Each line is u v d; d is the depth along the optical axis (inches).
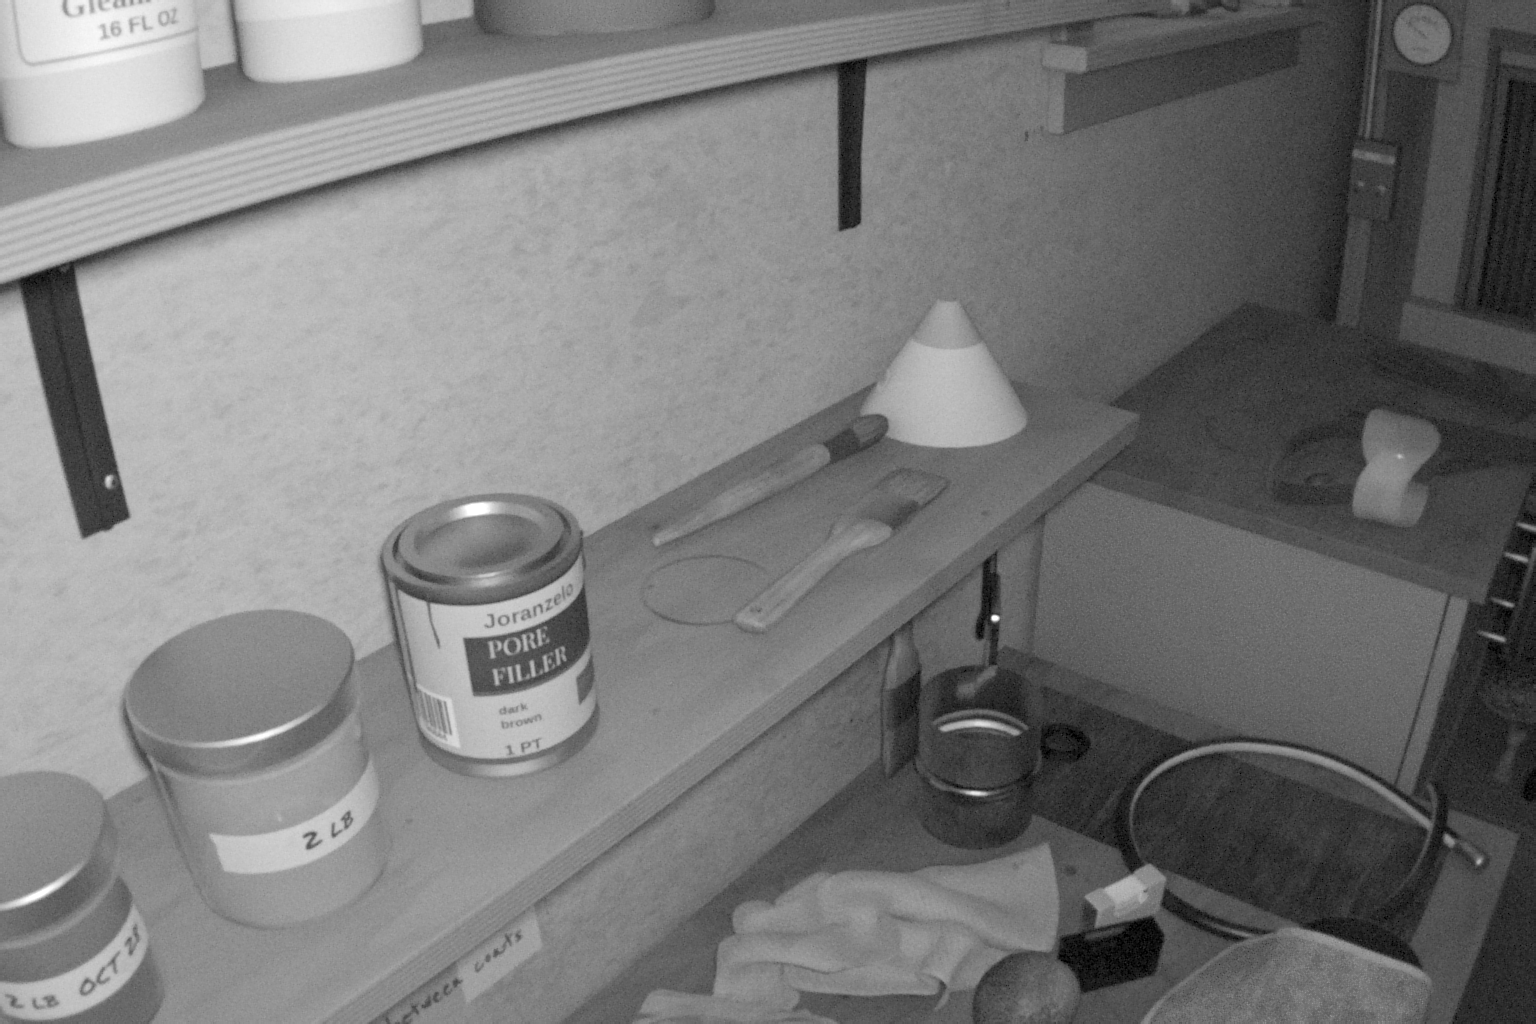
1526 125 82.25
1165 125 52.19
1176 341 59.75
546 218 27.14
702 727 23.72
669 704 24.37
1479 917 36.56
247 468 22.90
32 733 20.42
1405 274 90.48
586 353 29.28
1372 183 70.84
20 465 19.14
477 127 15.46
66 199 11.50
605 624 26.89
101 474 19.76
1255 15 54.38
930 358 34.62
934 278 40.46
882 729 46.24
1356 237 74.36
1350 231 74.47
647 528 30.60
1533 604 95.82
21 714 20.16
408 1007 29.58
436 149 15.07
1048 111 43.37
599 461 30.64
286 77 16.74
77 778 16.73
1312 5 61.81
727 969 35.31
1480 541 42.55
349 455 24.76
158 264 20.27
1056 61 41.59
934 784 40.55
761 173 32.36
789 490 32.23
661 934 38.49
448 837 20.97
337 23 16.45
